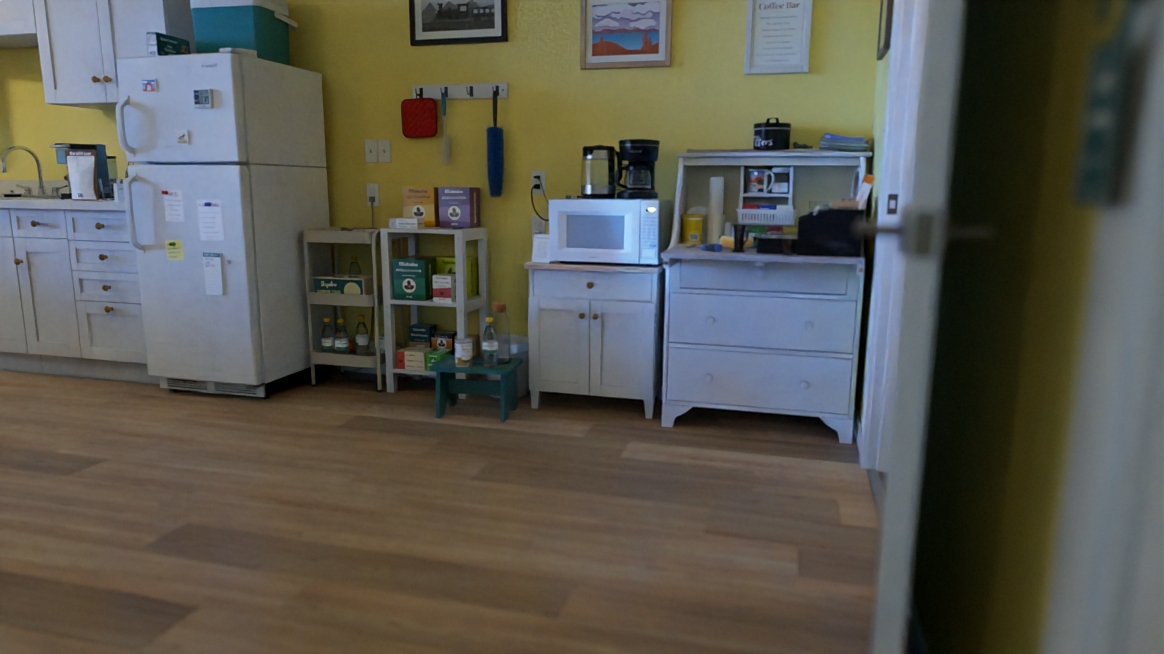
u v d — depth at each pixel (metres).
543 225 3.623
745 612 1.784
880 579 0.941
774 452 2.864
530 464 2.719
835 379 2.941
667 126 3.393
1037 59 1.018
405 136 3.676
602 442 2.959
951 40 0.815
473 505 2.367
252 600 1.818
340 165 3.861
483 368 3.190
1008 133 1.135
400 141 3.750
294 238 3.607
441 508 2.343
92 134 4.237
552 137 3.542
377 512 2.312
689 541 2.139
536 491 2.480
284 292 3.557
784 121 3.258
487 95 3.572
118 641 1.653
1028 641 0.925
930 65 0.827
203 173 3.281
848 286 2.868
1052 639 0.801
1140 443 0.674
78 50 3.787
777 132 3.111
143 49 3.685
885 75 2.794
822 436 3.053
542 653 1.621
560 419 3.247
